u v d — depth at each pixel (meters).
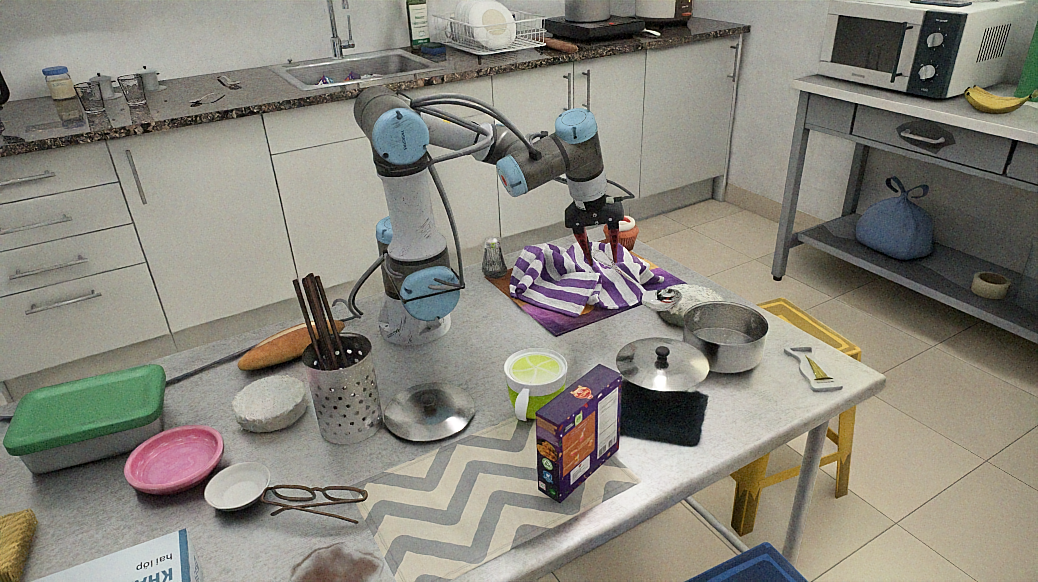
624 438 0.980
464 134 1.078
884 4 2.190
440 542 0.831
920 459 1.915
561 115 1.053
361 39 2.827
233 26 2.567
